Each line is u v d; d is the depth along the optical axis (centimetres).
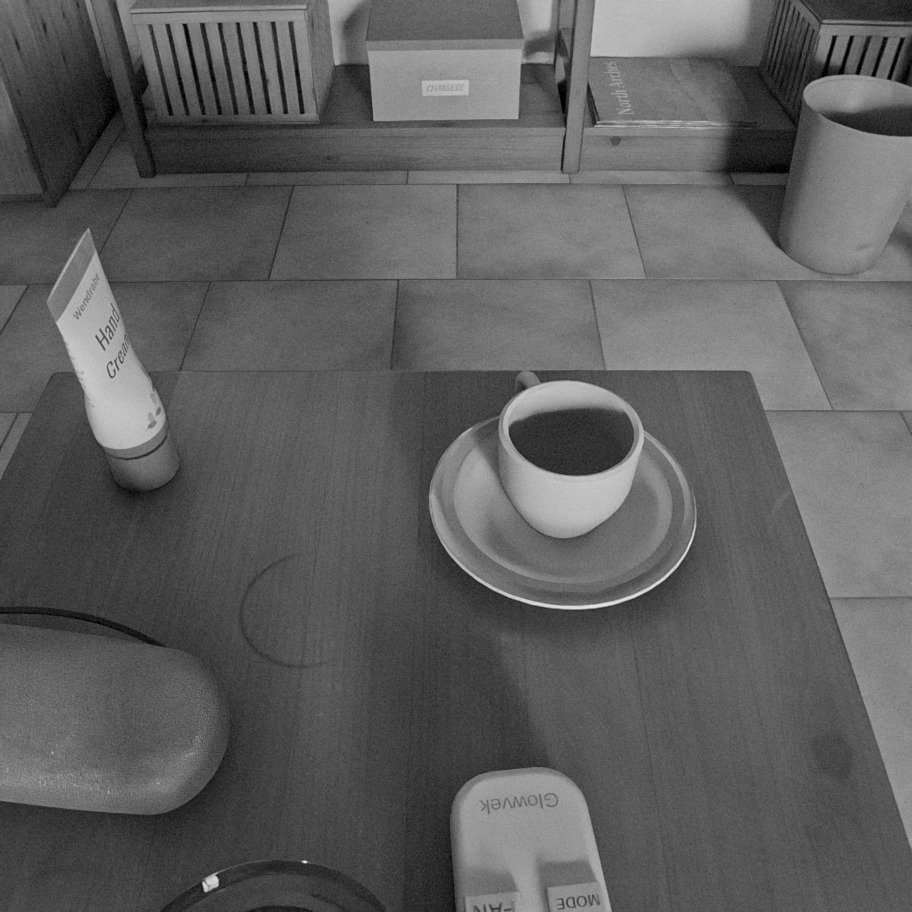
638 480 39.7
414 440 43.0
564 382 37.2
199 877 28.7
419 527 39.2
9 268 152.5
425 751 31.8
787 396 127.0
